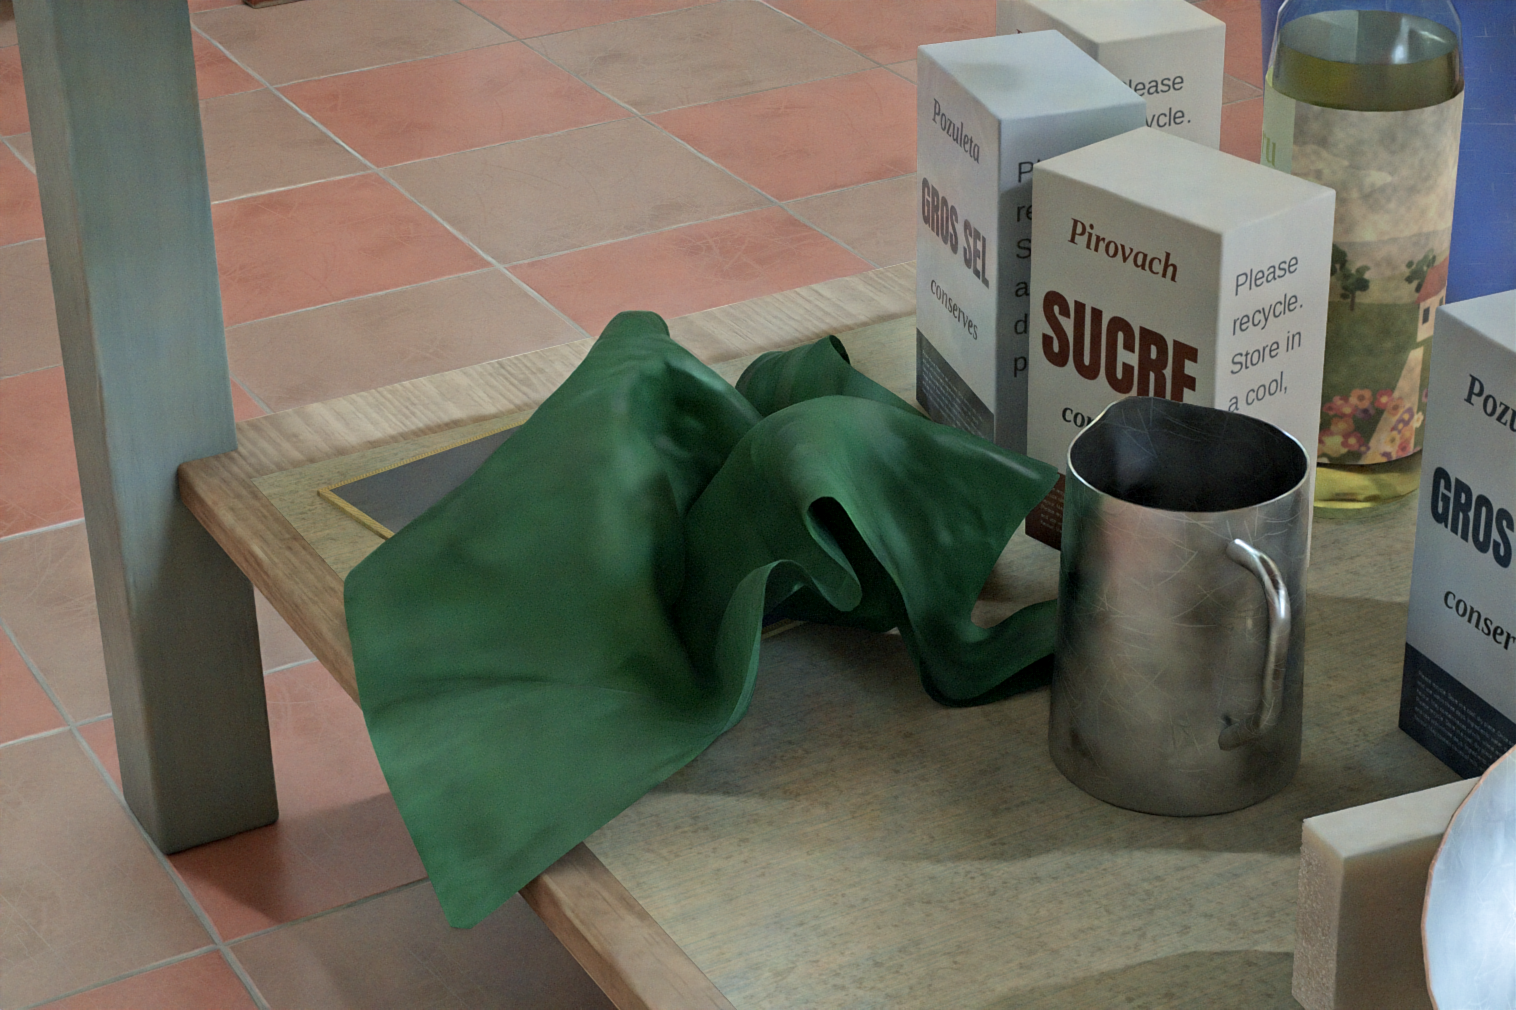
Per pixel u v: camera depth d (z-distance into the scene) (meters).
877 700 1.127
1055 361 1.195
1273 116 1.192
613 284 2.009
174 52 1.246
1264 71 1.968
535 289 2.004
